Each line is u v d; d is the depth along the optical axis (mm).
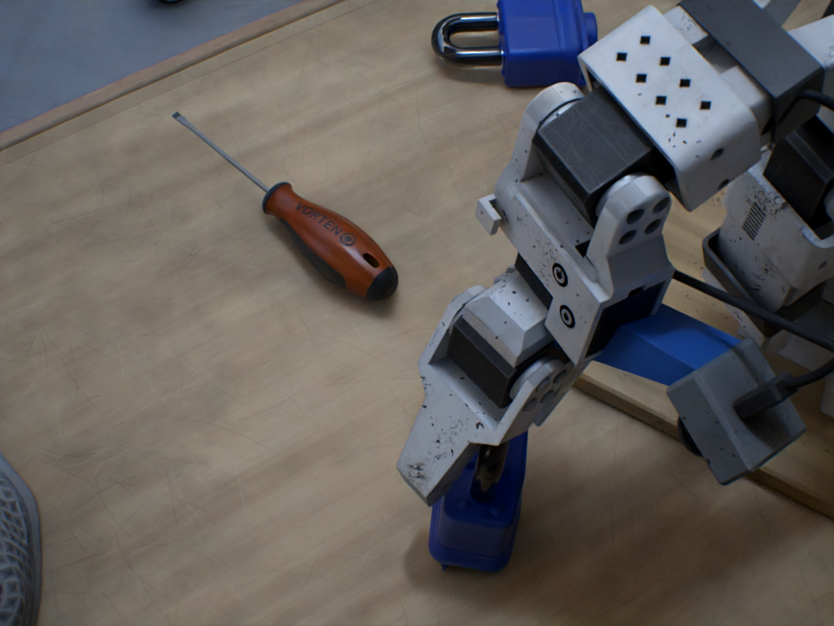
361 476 583
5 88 1892
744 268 566
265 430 592
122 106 692
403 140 691
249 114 694
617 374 607
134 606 542
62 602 540
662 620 554
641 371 441
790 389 411
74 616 537
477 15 718
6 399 591
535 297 465
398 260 648
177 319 621
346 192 670
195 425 591
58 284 627
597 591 560
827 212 509
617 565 567
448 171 682
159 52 1949
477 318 464
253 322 623
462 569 562
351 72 715
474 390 493
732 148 403
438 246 655
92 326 616
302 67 715
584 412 608
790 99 400
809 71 398
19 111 1869
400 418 600
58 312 619
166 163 672
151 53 1947
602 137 411
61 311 619
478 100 710
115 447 582
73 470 574
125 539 558
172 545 558
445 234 659
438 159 686
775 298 554
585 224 436
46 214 650
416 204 668
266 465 583
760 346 578
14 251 636
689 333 443
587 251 425
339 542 565
